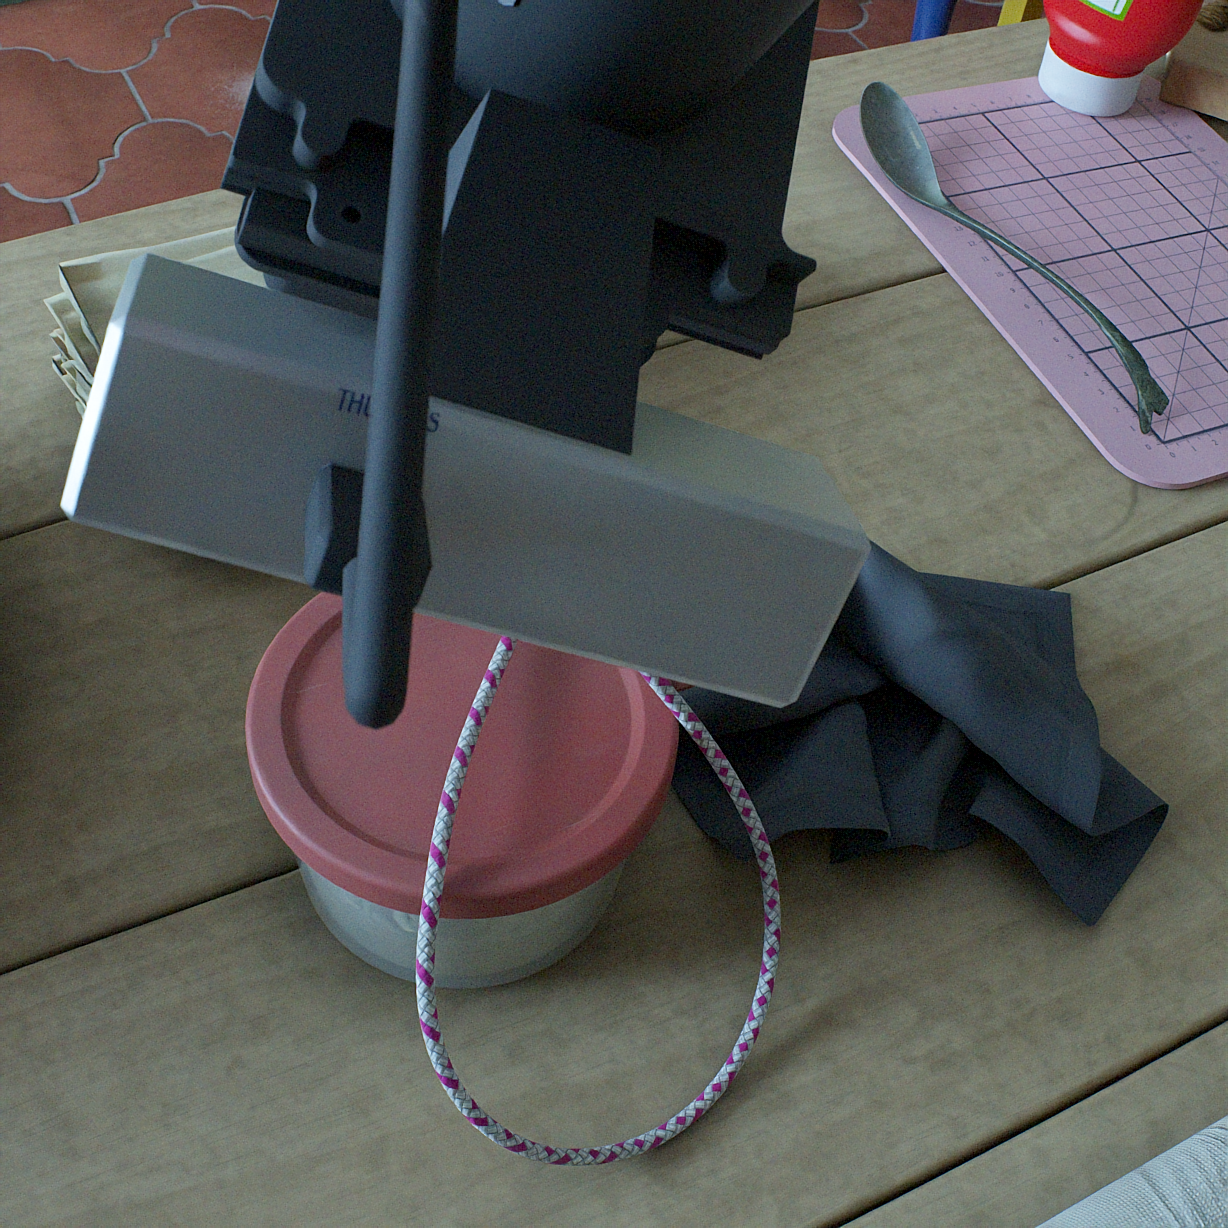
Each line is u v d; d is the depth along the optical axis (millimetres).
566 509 190
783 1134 416
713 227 230
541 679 423
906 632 484
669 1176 406
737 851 437
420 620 432
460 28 210
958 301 638
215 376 176
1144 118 733
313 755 402
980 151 701
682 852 468
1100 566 557
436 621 432
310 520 177
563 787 402
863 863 471
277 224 219
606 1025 432
